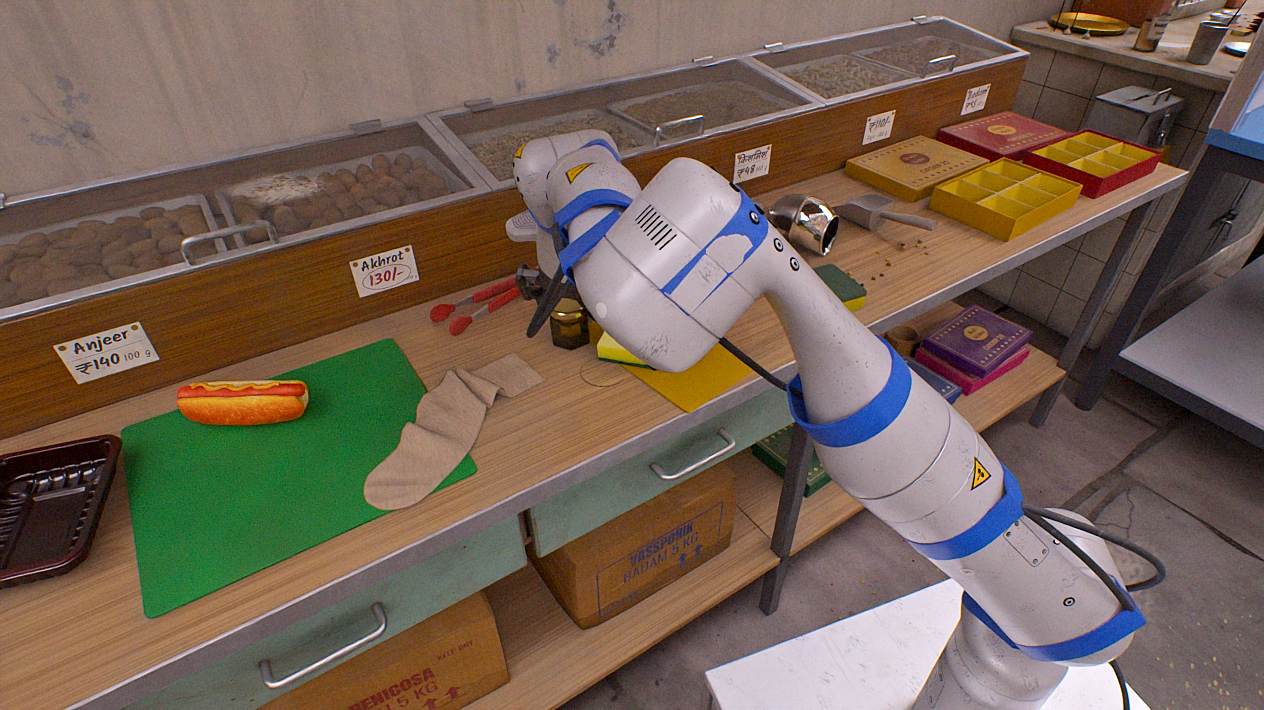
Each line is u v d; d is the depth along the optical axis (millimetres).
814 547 1693
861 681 783
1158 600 1586
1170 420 2070
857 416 413
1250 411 1746
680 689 1416
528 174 636
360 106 1183
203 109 1056
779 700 765
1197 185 1643
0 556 706
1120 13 2170
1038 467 1908
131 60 975
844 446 433
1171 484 1864
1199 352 1937
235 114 1083
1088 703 766
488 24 1234
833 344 402
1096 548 535
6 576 648
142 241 946
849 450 434
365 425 862
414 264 1034
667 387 928
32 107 940
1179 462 1929
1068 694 773
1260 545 1709
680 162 376
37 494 769
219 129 1082
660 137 1266
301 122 1144
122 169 1036
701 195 360
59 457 783
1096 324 2283
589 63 1388
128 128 1014
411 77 1206
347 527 740
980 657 602
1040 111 2191
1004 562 473
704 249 359
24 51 907
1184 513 1786
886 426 417
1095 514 1787
